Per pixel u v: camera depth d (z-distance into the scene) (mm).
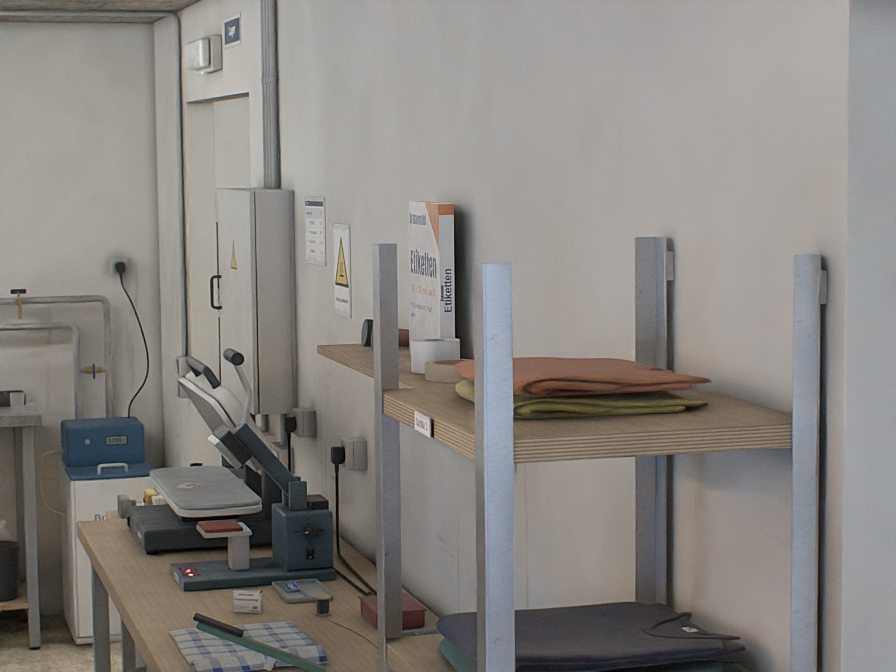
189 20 6746
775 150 2425
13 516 7610
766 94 2443
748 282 2515
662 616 2632
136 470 7278
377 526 2683
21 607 7118
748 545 2544
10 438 7580
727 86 2553
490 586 2213
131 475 7205
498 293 2184
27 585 7124
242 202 5253
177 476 4877
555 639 2510
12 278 7527
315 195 4938
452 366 3394
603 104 2986
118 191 7612
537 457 2219
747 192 2507
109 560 4520
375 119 4327
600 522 3067
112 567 4444
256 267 5180
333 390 4826
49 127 7515
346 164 4606
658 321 2770
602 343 3029
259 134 5614
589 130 3048
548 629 2555
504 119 3452
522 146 3363
